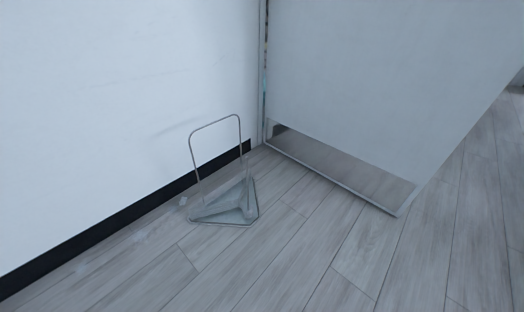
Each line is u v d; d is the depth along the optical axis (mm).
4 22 436
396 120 759
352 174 1007
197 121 939
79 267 750
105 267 751
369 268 761
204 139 1022
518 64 505
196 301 669
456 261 786
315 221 924
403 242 847
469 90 587
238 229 886
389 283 720
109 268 749
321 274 741
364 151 907
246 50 971
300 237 859
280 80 1073
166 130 840
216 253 799
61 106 564
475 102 589
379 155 866
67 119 586
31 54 483
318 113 993
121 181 792
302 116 1074
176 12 675
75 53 539
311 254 801
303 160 1216
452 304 671
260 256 792
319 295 687
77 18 513
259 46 1016
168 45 701
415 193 827
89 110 616
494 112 1933
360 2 679
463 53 563
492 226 915
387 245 835
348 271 751
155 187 927
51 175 617
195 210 957
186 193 1052
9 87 480
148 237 850
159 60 701
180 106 840
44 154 582
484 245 841
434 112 667
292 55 955
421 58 631
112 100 649
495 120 1793
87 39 544
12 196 571
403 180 838
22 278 679
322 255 798
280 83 1082
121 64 625
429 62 622
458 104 617
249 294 687
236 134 1196
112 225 844
